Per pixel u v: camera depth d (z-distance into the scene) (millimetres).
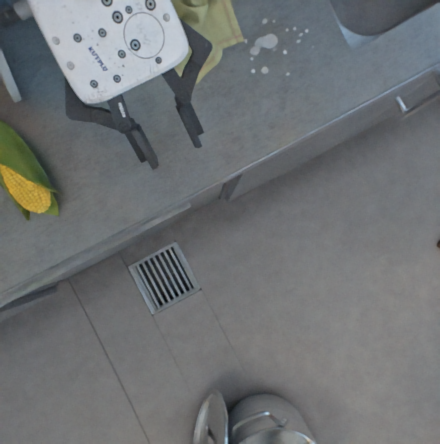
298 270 1465
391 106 978
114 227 589
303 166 1478
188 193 591
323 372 1452
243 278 1463
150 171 592
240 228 1470
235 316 1458
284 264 1465
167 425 1445
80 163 592
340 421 1447
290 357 1454
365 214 1472
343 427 1446
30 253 588
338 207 1473
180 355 1453
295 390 1450
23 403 1448
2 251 588
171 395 1449
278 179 1476
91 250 604
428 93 1211
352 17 874
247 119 595
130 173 592
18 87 596
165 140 594
